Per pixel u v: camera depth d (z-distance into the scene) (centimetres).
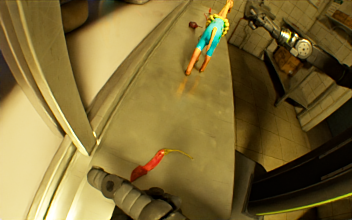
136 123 23.1
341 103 110.0
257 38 219.9
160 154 20.7
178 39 42.6
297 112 178.9
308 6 142.9
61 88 8.4
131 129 22.3
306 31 174.9
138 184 18.1
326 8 126.5
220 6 197.0
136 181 18.3
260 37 216.6
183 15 58.6
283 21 177.5
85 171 15.7
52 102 8.3
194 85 31.9
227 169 22.6
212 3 196.5
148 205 6.2
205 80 34.0
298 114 176.0
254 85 181.7
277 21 184.8
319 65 33.7
